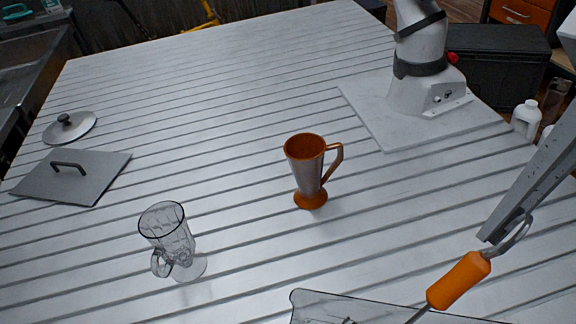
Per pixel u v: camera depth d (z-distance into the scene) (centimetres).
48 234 76.0
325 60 118.8
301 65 118.3
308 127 93.5
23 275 68.6
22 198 86.3
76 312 61.6
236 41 140.2
